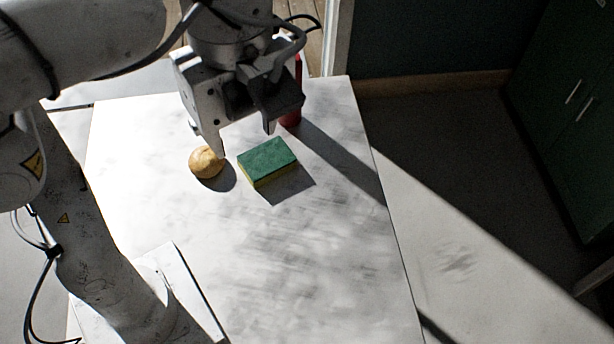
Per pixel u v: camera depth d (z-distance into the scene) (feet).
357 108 3.254
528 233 5.432
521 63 5.947
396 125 6.358
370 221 2.734
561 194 5.416
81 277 1.529
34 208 1.669
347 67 6.082
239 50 1.191
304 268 2.550
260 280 2.501
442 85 6.615
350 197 2.827
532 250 5.298
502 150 6.172
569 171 5.223
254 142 3.049
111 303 1.763
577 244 5.353
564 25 4.931
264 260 2.570
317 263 2.570
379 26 5.560
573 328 4.735
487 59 6.340
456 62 6.306
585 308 4.870
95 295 1.642
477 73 6.500
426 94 6.732
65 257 1.521
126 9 0.910
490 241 5.359
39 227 1.638
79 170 1.761
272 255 2.589
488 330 4.733
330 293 2.471
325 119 3.184
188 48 1.323
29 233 5.207
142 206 2.741
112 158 2.940
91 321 2.044
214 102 1.329
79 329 2.291
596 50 4.467
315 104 3.262
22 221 5.296
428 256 5.231
